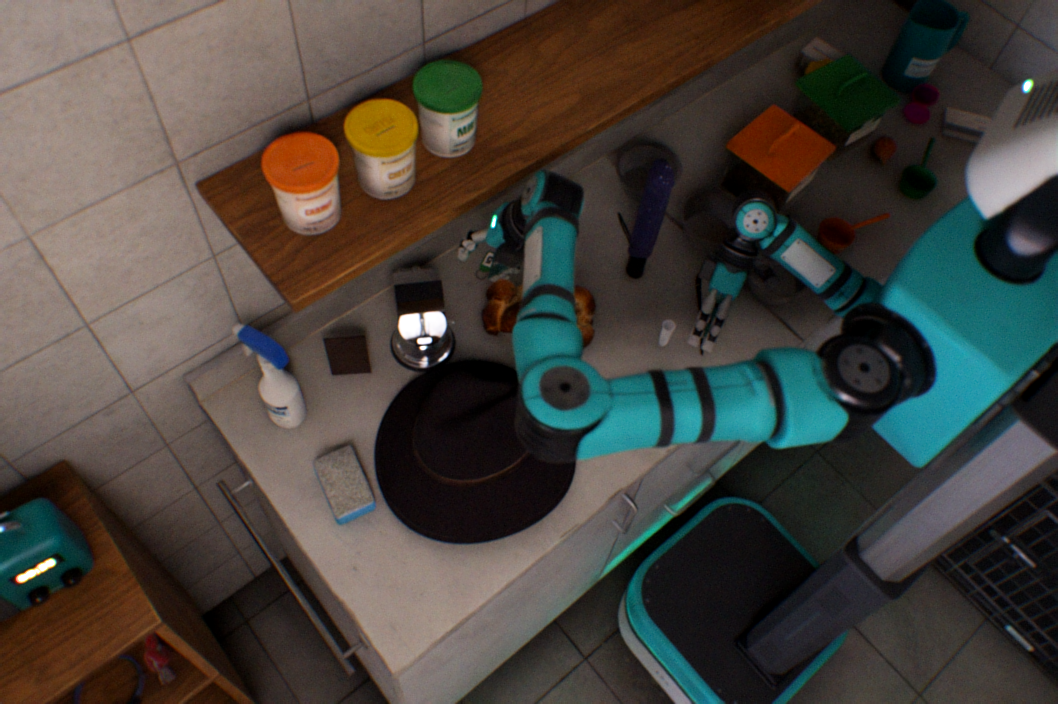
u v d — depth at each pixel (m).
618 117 1.347
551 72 1.371
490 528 1.420
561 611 2.182
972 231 1.030
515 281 1.727
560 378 0.933
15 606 1.262
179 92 1.094
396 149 1.133
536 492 1.456
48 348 1.245
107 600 1.325
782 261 1.434
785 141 1.795
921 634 2.347
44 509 1.234
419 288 1.511
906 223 1.881
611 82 1.370
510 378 1.584
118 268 1.229
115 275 1.234
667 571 2.112
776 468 2.561
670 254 1.790
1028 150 0.832
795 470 2.563
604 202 1.846
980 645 2.344
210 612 2.236
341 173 1.236
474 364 1.596
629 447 0.950
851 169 1.949
